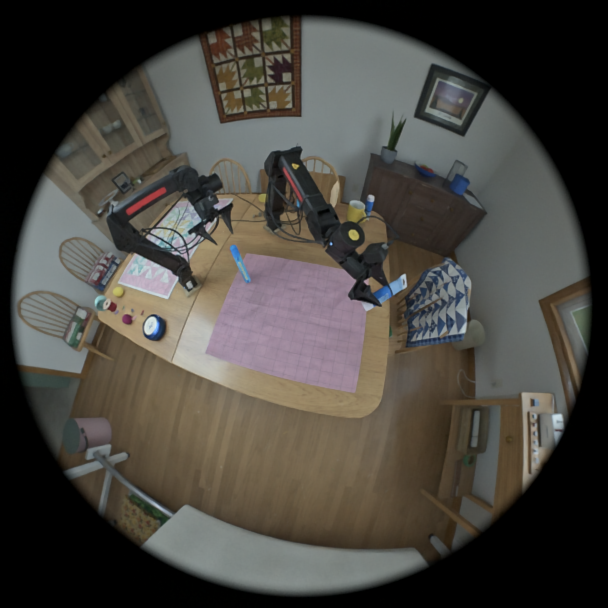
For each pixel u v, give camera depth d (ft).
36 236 1.775
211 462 3.062
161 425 3.340
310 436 3.477
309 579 0.979
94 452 1.881
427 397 3.713
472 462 2.205
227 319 2.042
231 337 1.951
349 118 3.464
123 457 2.544
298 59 2.085
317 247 2.496
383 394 3.848
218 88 2.772
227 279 2.281
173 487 2.582
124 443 2.901
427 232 5.052
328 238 1.413
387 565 1.139
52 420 2.624
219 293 2.193
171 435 3.257
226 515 2.402
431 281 2.330
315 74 2.447
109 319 2.016
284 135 4.373
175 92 2.740
